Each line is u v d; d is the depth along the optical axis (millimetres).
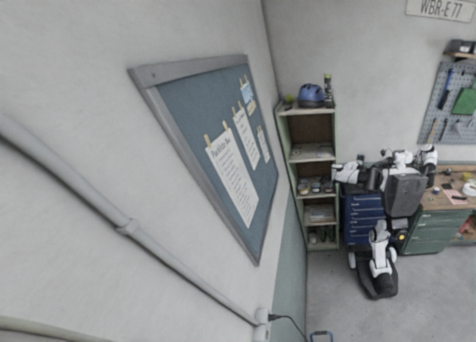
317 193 1740
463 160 1906
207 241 446
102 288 212
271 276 929
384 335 1758
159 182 310
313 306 1952
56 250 166
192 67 367
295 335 1359
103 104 208
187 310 363
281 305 1064
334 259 2338
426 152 1264
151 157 292
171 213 337
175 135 330
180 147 346
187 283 370
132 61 242
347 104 1421
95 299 202
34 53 148
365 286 1917
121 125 236
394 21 1021
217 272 480
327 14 977
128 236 252
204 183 421
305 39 1071
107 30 203
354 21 1014
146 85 258
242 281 617
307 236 2399
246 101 697
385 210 1311
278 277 1051
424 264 2274
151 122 288
